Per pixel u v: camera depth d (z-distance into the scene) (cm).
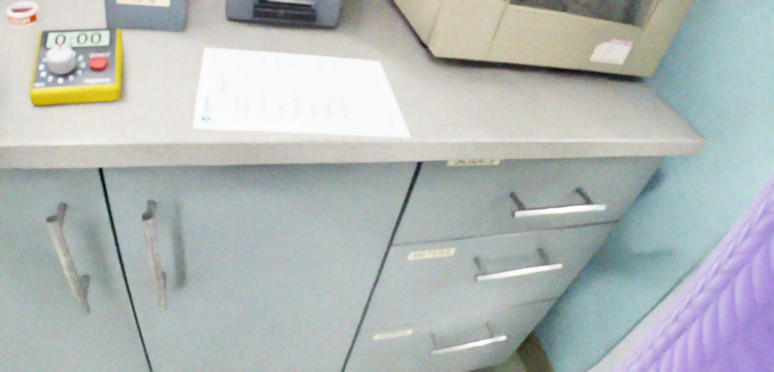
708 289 13.6
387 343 87.7
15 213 44.5
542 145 55.0
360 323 80.5
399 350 91.5
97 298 56.9
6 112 37.8
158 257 49.1
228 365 77.4
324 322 75.8
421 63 61.8
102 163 39.4
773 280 10.8
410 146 48.9
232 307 66.1
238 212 53.8
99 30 44.9
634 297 93.9
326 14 61.6
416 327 86.5
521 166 63.1
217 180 49.8
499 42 61.0
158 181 47.6
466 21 57.4
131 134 39.7
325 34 62.1
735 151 73.2
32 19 48.8
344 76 54.6
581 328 108.5
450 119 53.1
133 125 40.6
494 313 92.6
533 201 69.6
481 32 59.1
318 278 66.9
